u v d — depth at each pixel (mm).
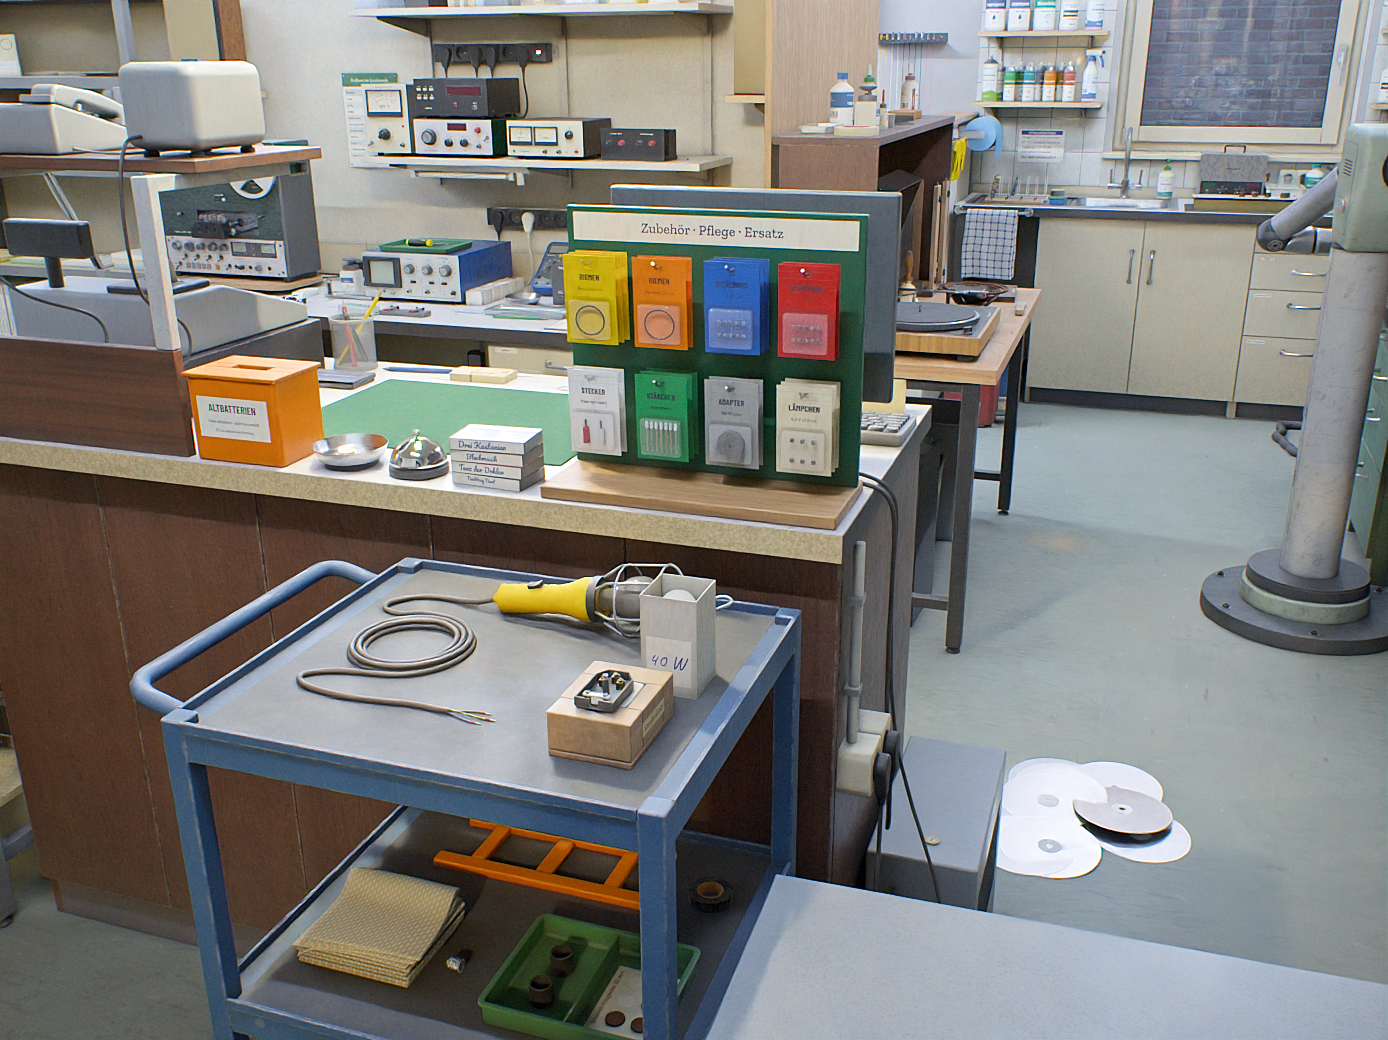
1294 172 5620
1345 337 3288
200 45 4088
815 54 3402
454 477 1760
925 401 4355
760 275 1580
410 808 1812
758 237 1609
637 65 3858
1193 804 2713
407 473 1768
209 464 1856
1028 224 6111
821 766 1719
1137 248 5451
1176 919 2353
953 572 3322
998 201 5642
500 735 1305
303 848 2097
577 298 1651
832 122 3353
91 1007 2150
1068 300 5614
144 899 2272
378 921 1524
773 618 1573
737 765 1763
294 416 1840
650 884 1175
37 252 2105
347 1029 1383
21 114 1879
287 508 1876
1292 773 2827
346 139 4263
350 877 1586
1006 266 5557
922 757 2206
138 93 1800
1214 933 2315
